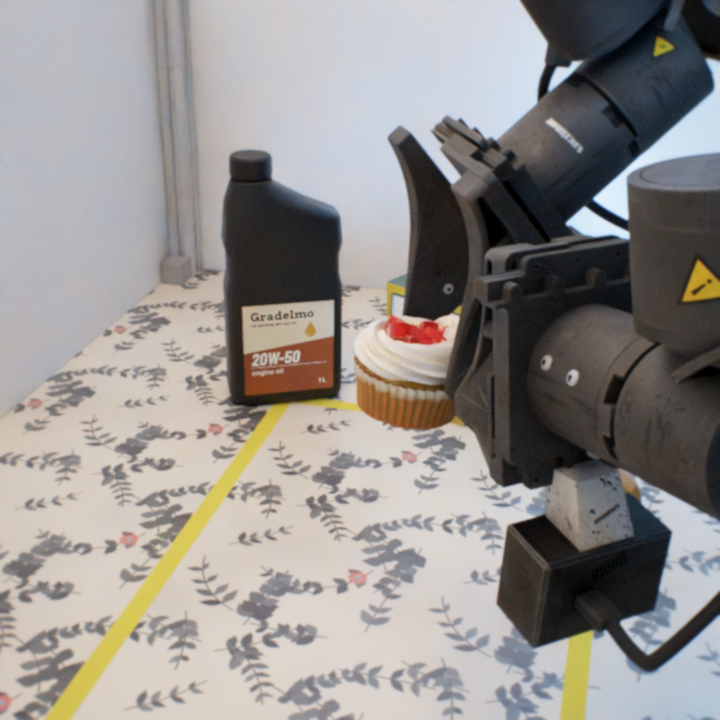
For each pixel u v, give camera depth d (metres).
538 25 0.533
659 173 0.357
